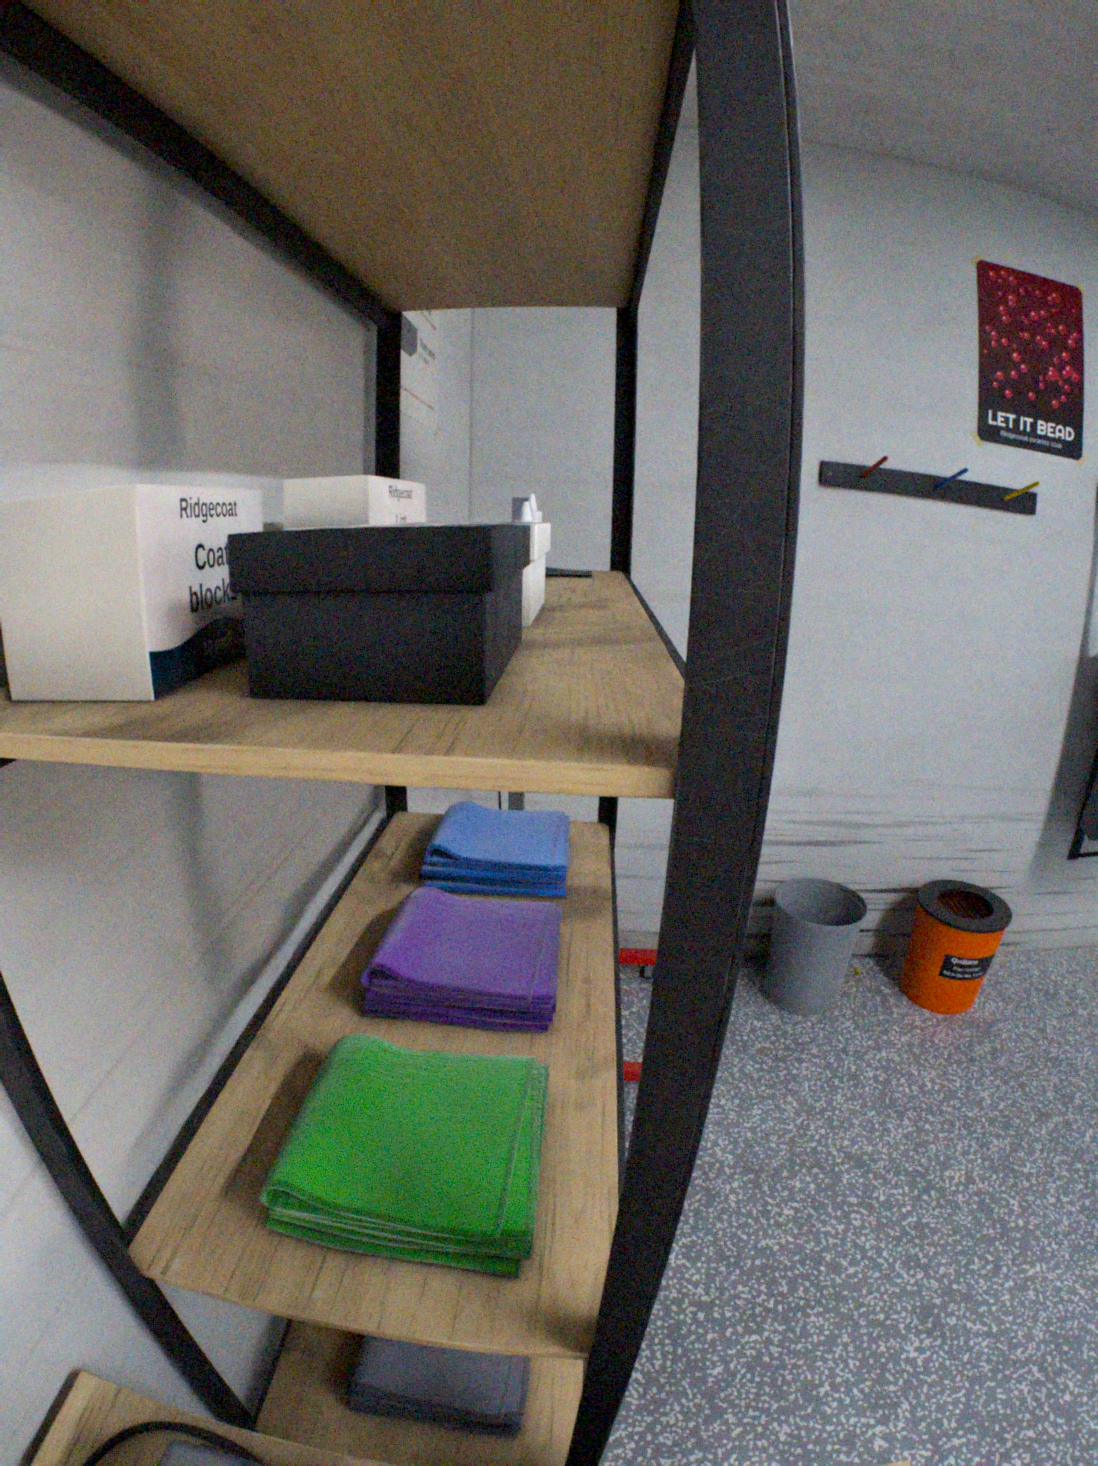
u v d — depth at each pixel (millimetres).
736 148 160
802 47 1078
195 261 498
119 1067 474
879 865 2204
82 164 327
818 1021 1997
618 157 480
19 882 379
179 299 489
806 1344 1011
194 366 534
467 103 396
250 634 294
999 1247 1133
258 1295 387
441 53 329
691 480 1890
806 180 1561
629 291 858
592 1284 416
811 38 1035
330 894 989
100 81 281
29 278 318
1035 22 745
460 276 811
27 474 361
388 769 237
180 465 540
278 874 805
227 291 562
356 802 1102
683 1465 798
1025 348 1633
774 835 2203
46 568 276
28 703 295
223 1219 447
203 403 560
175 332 494
